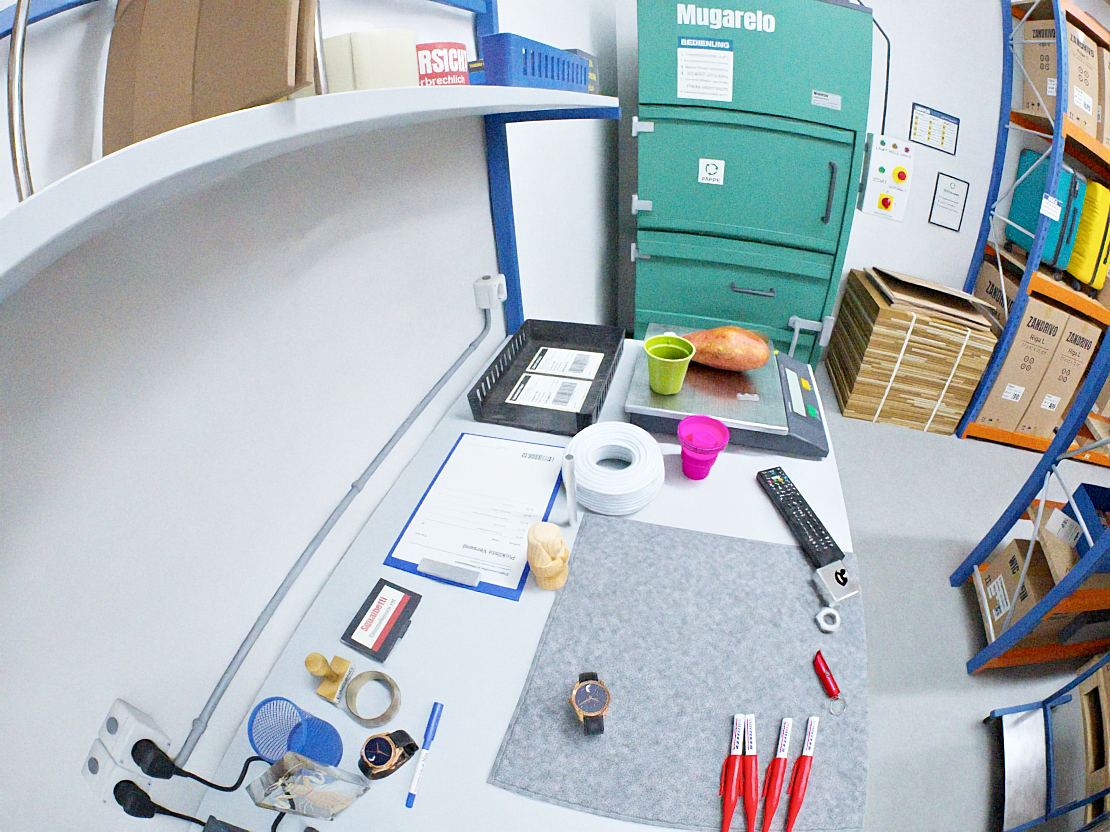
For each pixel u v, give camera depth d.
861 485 1.794
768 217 1.600
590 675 0.447
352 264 0.584
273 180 0.405
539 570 0.559
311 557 0.580
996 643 0.920
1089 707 0.628
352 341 0.619
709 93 1.341
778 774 0.360
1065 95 0.660
